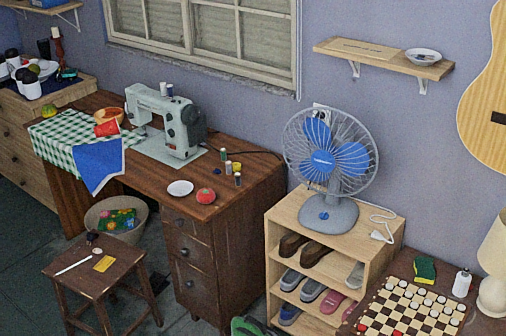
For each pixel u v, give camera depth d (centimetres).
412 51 145.9
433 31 143.8
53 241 278.8
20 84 252.5
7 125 280.9
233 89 209.9
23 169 294.4
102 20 249.9
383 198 184.3
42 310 234.5
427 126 159.4
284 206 190.0
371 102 169.4
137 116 209.2
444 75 138.0
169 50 229.4
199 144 211.1
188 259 194.6
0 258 267.2
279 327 214.9
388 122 168.5
